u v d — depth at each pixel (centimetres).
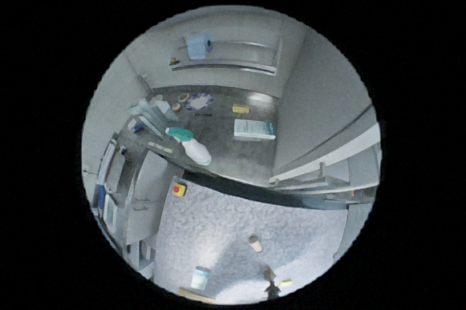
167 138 56.1
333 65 9.5
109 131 48.8
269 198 123.5
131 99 63.3
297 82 33.1
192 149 34.4
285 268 32.7
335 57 7.5
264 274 32.4
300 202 118.1
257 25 20.3
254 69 33.2
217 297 21.4
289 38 21.5
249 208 52.4
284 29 17.8
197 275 30.3
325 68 12.9
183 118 62.5
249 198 124.5
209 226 48.3
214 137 56.0
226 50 38.3
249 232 46.7
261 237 45.0
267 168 49.0
